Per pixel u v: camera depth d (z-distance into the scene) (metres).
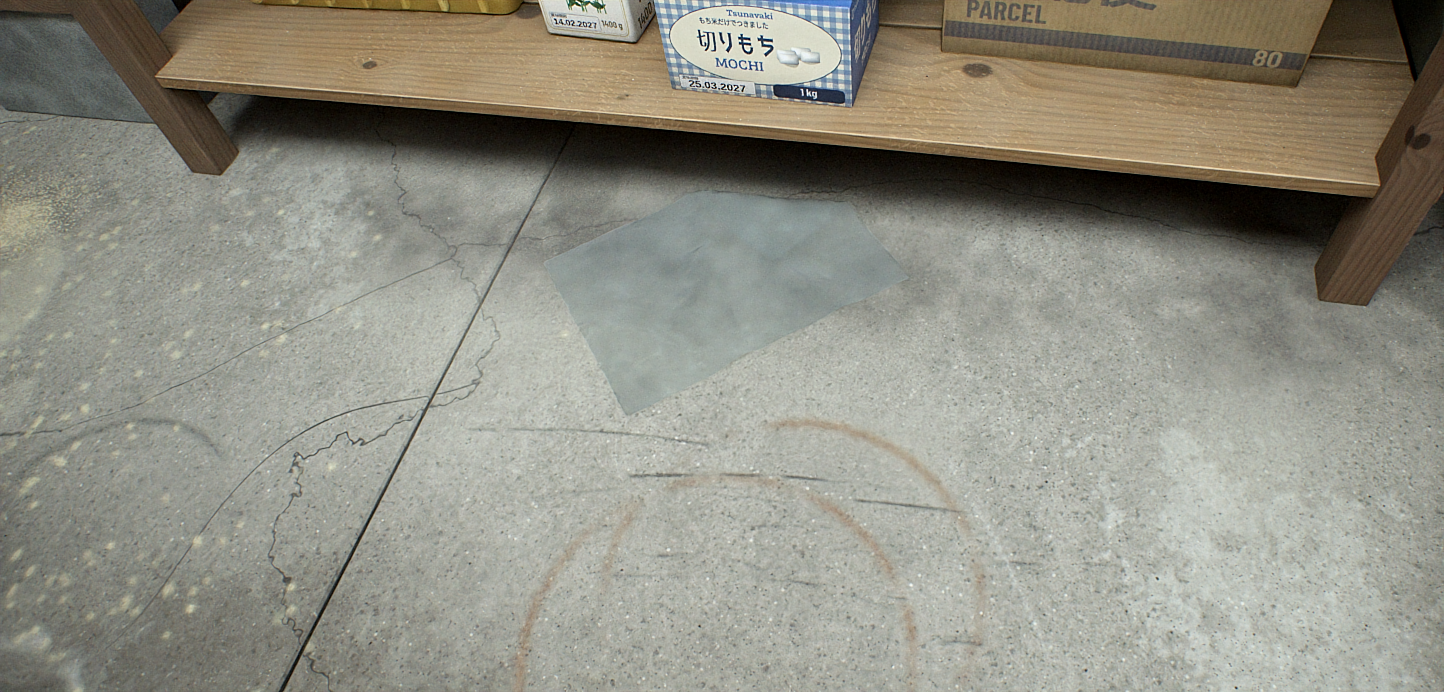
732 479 0.908
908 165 1.147
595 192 1.166
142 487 0.961
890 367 0.970
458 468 0.942
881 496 0.883
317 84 1.087
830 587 0.834
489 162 1.218
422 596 0.862
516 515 0.904
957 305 1.011
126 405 1.028
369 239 1.152
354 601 0.864
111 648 0.856
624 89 1.028
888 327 1.001
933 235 1.074
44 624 0.876
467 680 0.811
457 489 0.927
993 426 0.918
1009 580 0.823
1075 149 0.911
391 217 1.172
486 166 1.214
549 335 1.035
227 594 0.879
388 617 0.852
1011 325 0.989
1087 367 0.949
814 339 1.000
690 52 0.973
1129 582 0.812
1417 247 1.004
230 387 1.031
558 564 0.870
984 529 0.854
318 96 1.091
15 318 1.126
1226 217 1.053
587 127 1.243
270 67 1.117
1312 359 0.931
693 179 1.165
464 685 0.809
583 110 1.013
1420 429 0.874
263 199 1.216
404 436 0.971
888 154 1.161
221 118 1.331
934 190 1.117
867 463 0.905
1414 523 0.820
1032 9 0.949
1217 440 0.887
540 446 0.949
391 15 1.160
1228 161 0.884
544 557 0.875
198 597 0.880
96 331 1.100
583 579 0.859
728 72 0.981
